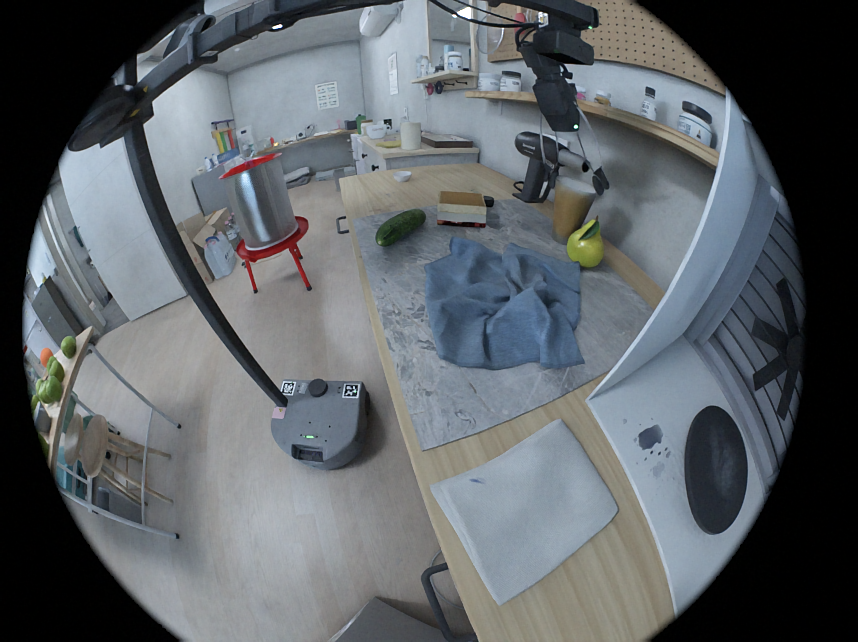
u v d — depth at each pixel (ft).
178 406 3.296
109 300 6.288
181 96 3.603
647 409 0.731
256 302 5.060
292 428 2.689
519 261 1.261
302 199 9.430
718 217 0.277
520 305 1.034
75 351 1.113
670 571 0.259
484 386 0.890
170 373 3.775
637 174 1.209
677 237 1.075
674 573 0.242
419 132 2.840
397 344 1.034
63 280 2.536
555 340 0.984
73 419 1.266
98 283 5.576
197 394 3.498
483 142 2.985
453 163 3.210
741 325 0.625
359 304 4.828
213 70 4.857
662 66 0.434
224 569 1.660
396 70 4.799
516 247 1.481
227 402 3.436
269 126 9.468
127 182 2.699
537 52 0.608
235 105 7.772
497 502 0.609
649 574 0.307
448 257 1.427
